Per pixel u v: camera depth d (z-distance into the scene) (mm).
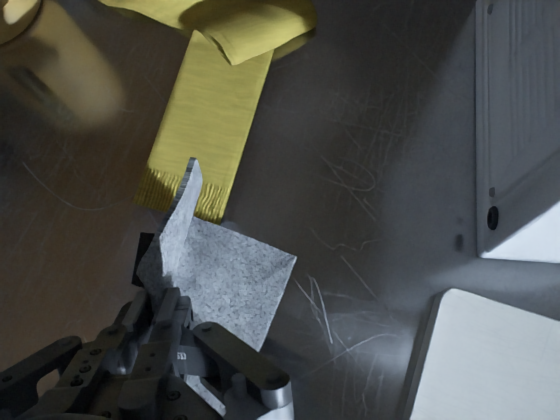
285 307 310
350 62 348
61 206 342
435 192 320
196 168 270
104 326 318
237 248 316
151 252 245
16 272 333
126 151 347
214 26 349
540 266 302
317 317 307
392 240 314
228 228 327
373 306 306
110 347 198
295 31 347
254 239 323
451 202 317
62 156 351
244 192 332
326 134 336
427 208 317
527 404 268
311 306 309
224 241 318
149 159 343
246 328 306
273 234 323
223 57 353
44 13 382
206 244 316
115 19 375
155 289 250
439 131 329
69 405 161
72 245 334
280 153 336
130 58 365
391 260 311
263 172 334
